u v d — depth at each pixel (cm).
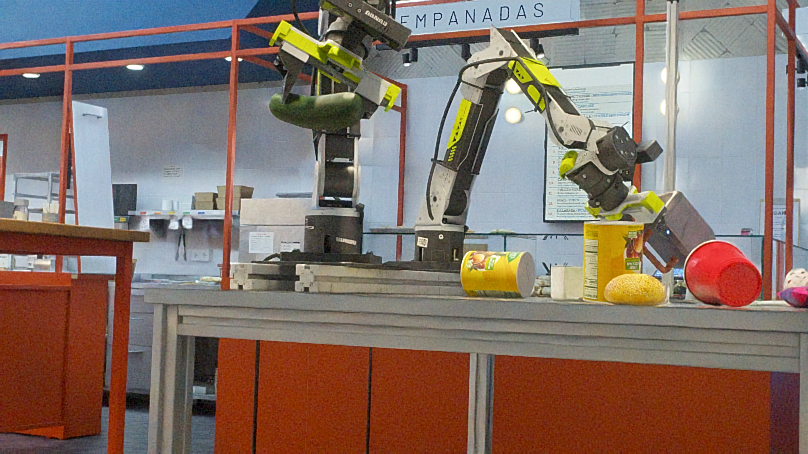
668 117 229.3
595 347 123.2
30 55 759.1
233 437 575.6
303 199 738.1
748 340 115.6
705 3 675.6
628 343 122.4
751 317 114.7
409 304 133.1
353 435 543.0
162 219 856.4
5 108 946.5
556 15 502.5
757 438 455.6
